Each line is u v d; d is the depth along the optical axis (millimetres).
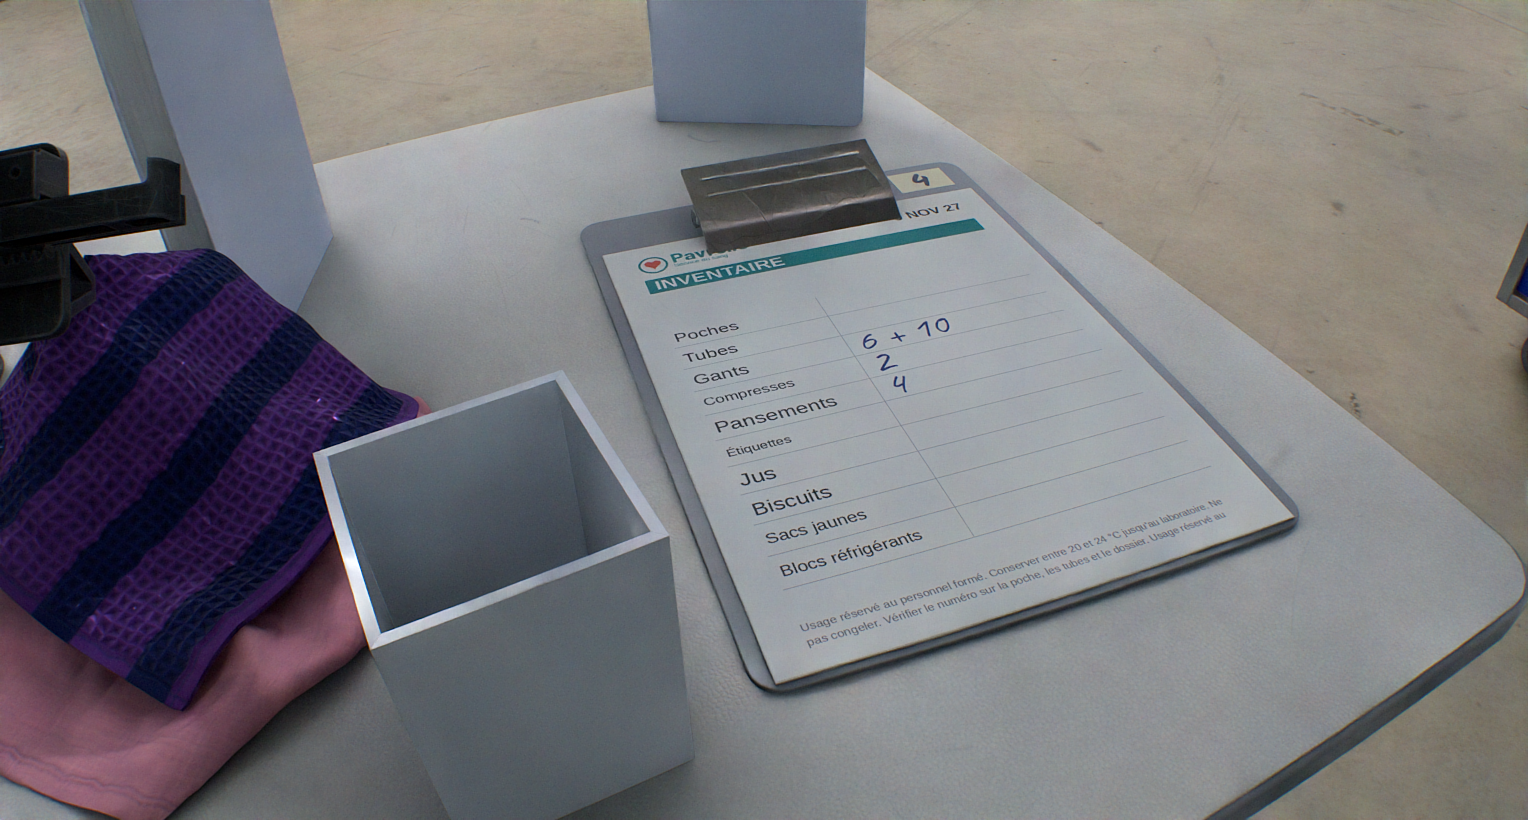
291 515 369
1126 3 3031
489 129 684
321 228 562
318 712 330
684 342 478
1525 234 1432
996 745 311
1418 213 1990
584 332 495
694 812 299
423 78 2726
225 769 312
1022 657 337
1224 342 468
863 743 315
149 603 338
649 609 261
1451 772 1014
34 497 336
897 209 560
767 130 662
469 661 241
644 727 291
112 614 335
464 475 302
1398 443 1446
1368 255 1864
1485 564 350
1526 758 1012
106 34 367
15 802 298
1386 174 2129
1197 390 441
